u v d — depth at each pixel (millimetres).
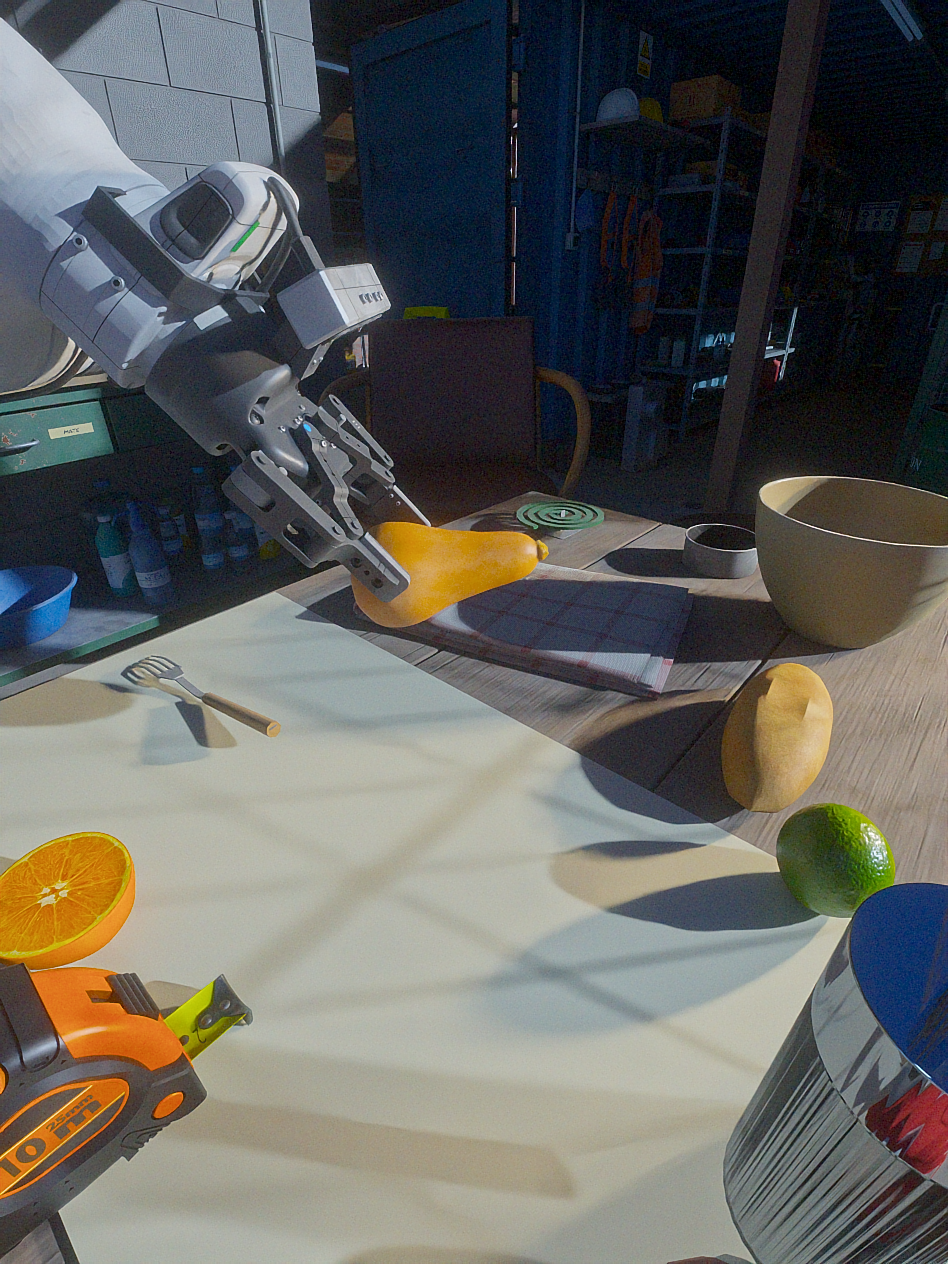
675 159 3541
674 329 4661
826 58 3822
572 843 349
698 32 3442
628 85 3293
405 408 1859
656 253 3867
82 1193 210
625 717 453
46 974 202
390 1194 211
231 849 349
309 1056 252
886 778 392
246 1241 200
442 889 324
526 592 616
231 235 257
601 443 4366
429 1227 203
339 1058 252
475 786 390
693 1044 254
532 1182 214
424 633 559
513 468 1792
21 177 244
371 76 3273
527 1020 264
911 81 4153
